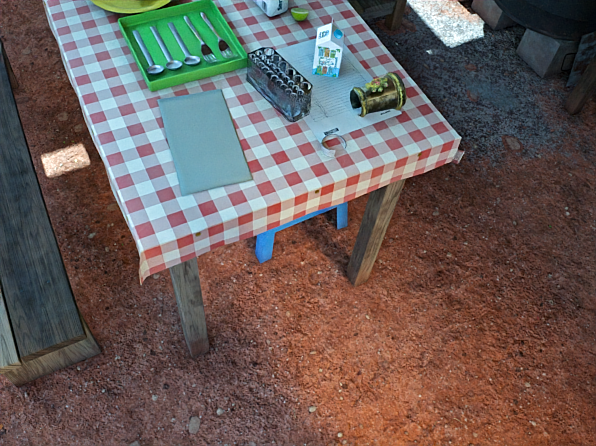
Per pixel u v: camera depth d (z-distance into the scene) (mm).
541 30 2377
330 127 1215
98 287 1752
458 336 1777
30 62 2268
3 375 1570
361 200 2041
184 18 1359
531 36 2487
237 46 1315
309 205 1161
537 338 1801
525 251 1984
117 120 1168
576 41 2401
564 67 2534
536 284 1915
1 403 1525
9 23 2389
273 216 1124
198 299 1377
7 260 1293
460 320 1811
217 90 1240
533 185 2161
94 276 1771
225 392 1608
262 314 1753
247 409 1588
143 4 1380
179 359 1649
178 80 1230
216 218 1056
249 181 1112
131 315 1710
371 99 1198
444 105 2363
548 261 1972
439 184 2117
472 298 1860
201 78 1257
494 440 1605
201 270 1818
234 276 1817
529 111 2393
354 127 1222
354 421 1599
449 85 2436
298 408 1604
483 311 1836
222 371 1642
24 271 1282
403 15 2684
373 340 1741
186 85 1244
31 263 1295
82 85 1213
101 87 1215
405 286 1859
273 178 1122
